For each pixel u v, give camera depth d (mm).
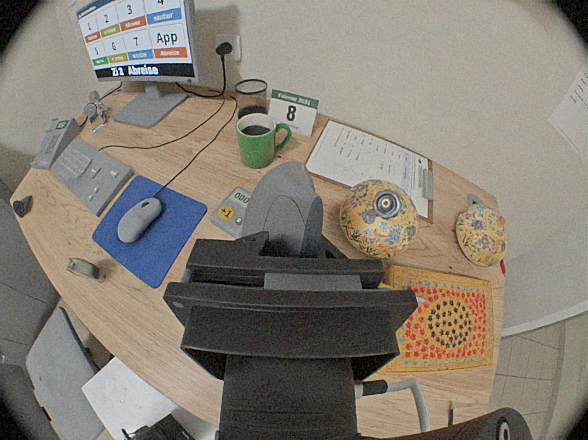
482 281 350
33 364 345
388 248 350
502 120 367
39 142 718
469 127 438
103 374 356
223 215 396
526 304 525
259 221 170
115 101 629
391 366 276
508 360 922
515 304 585
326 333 77
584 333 653
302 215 130
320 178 488
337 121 601
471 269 417
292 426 53
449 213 485
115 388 347
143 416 330
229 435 54
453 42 297
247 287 95
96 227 385
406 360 280
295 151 525
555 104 232
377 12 320
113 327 299
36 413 212
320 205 128
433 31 300
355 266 97
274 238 153
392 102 496
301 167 172
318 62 483
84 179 423
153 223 401
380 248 352
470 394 283
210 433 343
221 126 553
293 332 77
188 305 83
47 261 324
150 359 287
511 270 681
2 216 393
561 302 356
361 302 83
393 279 342
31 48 320
